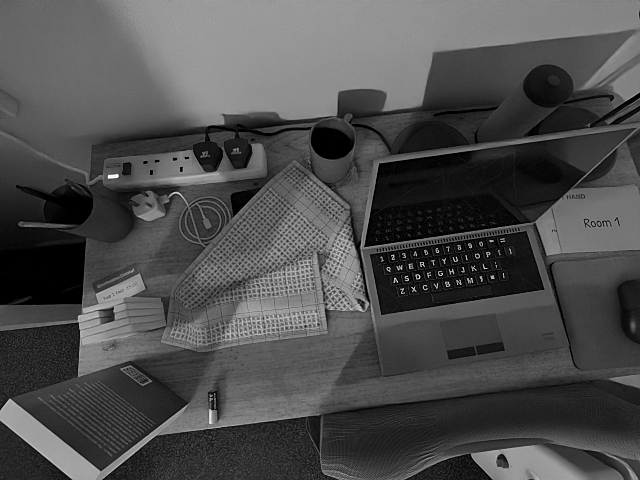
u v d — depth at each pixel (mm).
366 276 514
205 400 485
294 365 497
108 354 501
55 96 474
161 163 538
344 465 382
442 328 494
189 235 546
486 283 511
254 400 485
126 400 403
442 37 448
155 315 484
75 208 486
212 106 539
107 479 1102
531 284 510
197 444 1127
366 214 425
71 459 292
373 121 597
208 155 511
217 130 612
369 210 416
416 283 511
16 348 1202
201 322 485
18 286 1210
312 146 514
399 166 343
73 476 289
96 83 458
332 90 534
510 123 489
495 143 335
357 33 424
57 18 356
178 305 513
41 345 1205
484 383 491
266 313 508
